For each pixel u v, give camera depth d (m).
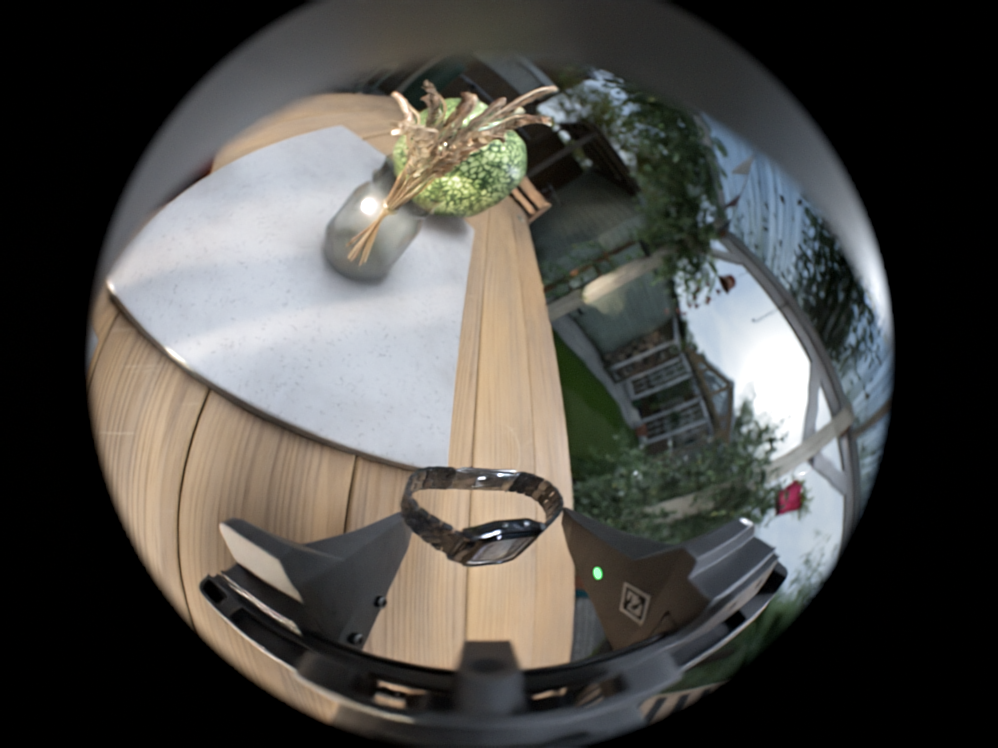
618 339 4.632
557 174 4.281
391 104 0.541
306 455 0.138
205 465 0.073
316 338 0.156
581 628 1.017
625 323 4.265
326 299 0.173
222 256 0.100
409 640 0.104
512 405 0.366
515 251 0.702
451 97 2.911
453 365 0.264
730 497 0.595
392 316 0.224
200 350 0.080
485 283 0.458
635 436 5.278
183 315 0.070
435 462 0.197
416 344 0.235
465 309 0.371
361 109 0.371
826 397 0.394
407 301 0.247
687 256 1.351
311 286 0.164
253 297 0.121
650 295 3.667
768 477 0.505
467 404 0.294
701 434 6.730
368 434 0.162
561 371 2.619
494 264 0.532
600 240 2.988
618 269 1.791
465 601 0.164
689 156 0.889
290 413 0.123
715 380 5.203
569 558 0.314
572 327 3.975
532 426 0.389
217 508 0.067
